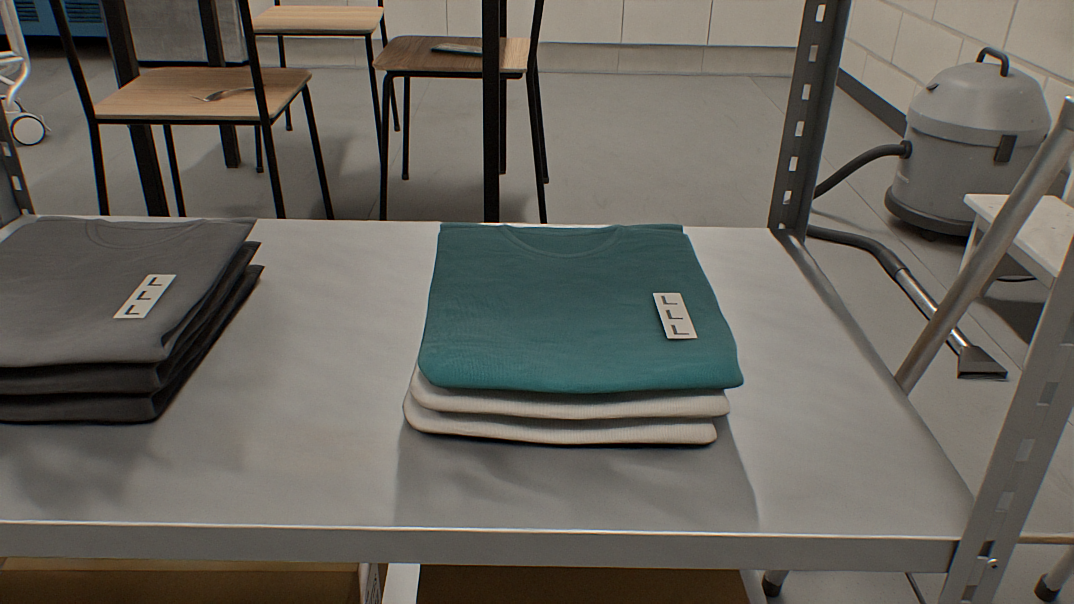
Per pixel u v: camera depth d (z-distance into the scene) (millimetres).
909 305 1962
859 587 1206
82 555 535
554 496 550
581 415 576
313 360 690
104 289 668
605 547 528
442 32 3788
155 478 559
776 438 609
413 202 2473
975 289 746
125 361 582
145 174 2100
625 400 584
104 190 1735
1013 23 2418
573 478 566
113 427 607
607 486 560
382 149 2186
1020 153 2103
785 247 903
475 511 537
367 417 622
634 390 567
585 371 581
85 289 668
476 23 3767
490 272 709
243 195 2498
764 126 3219
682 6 3725
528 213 2414
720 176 2716
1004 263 1958
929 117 2151
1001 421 1566
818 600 1183
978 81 2092
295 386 656
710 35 3786
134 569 837
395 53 2202
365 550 531
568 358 595
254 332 727
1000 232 701
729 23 3760
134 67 1985
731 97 3589
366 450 589
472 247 750
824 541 524
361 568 859
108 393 606
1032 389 460
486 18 1908
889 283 2061
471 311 643
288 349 704
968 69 2138
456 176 2673
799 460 587
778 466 581
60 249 727
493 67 1963
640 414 576
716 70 3928
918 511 544
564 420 603
